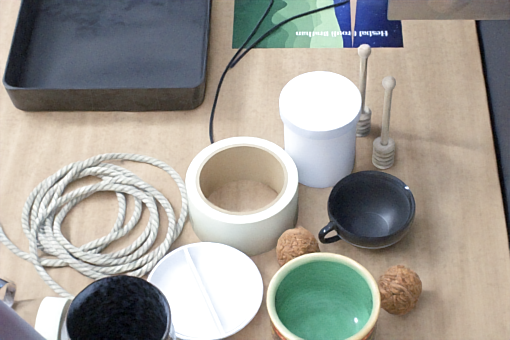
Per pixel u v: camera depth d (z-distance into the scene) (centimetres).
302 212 104.5
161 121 112.4
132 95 110.9
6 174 108.6
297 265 92.4
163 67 116.7
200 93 111.3
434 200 104.9
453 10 70.9
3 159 109.9
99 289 88.8
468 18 74.4
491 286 98.5
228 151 103.8
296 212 102.4
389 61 116.8
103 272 100.3
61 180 107.1
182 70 116.4
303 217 104.1
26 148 110.7
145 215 104.9
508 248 101.1
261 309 97.8
